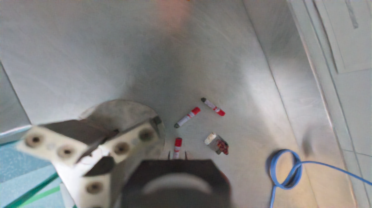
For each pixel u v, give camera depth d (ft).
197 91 0.949
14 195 2.674
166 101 0.879
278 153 1.124
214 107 0.933
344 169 0.927
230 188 0.288
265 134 1.118
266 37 1.077
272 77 1.180
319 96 0.896
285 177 1.166
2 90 0.628
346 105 0.806
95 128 0.494
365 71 0.673
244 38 1.109
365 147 0.797
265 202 1.083
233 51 1.065
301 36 0.851
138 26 0.850
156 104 0.859
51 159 0.326
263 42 1.123
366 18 0.594
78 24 0.746
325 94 0.890
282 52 1.009
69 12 0.735
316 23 0.775
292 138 1.217
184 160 0.452
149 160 0.443
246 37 1.117
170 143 0.871
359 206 0.960
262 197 1.075
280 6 0.880
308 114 1.020
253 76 1.113
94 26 0.772
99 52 0.773
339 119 0.871
